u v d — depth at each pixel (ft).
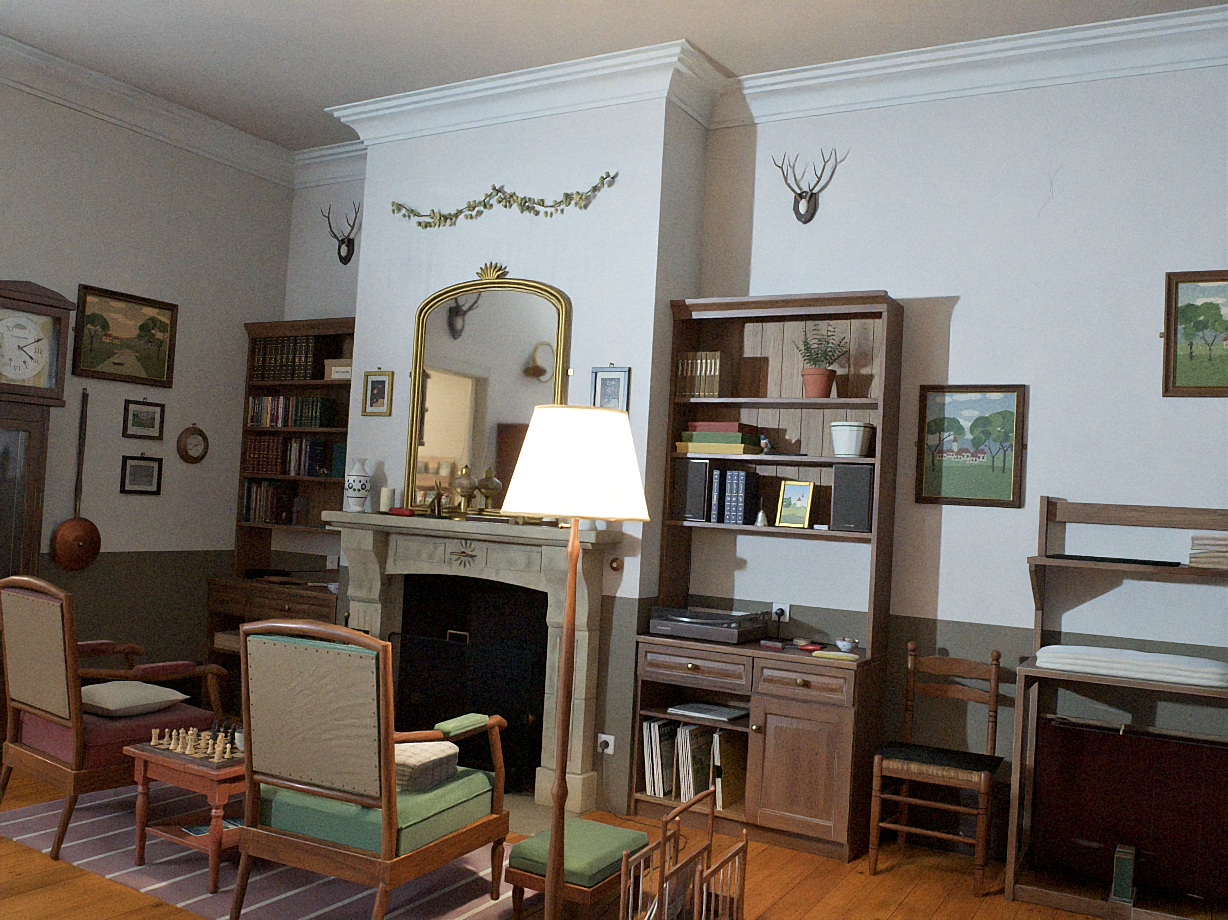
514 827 14.061
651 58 14.990
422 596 17.725
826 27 13.937
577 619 15.082
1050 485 13.758
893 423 14.546
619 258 15.541
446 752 11.205
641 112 15.497
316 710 10.033
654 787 14.958
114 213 17.732
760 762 14.002
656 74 15.181
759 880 12.638
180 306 18.973
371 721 9.771
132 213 18.036
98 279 17.522
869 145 15.252
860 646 14.904
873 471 14.197
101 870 11.561
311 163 20.565
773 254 15.911
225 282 19.831
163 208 18.576
